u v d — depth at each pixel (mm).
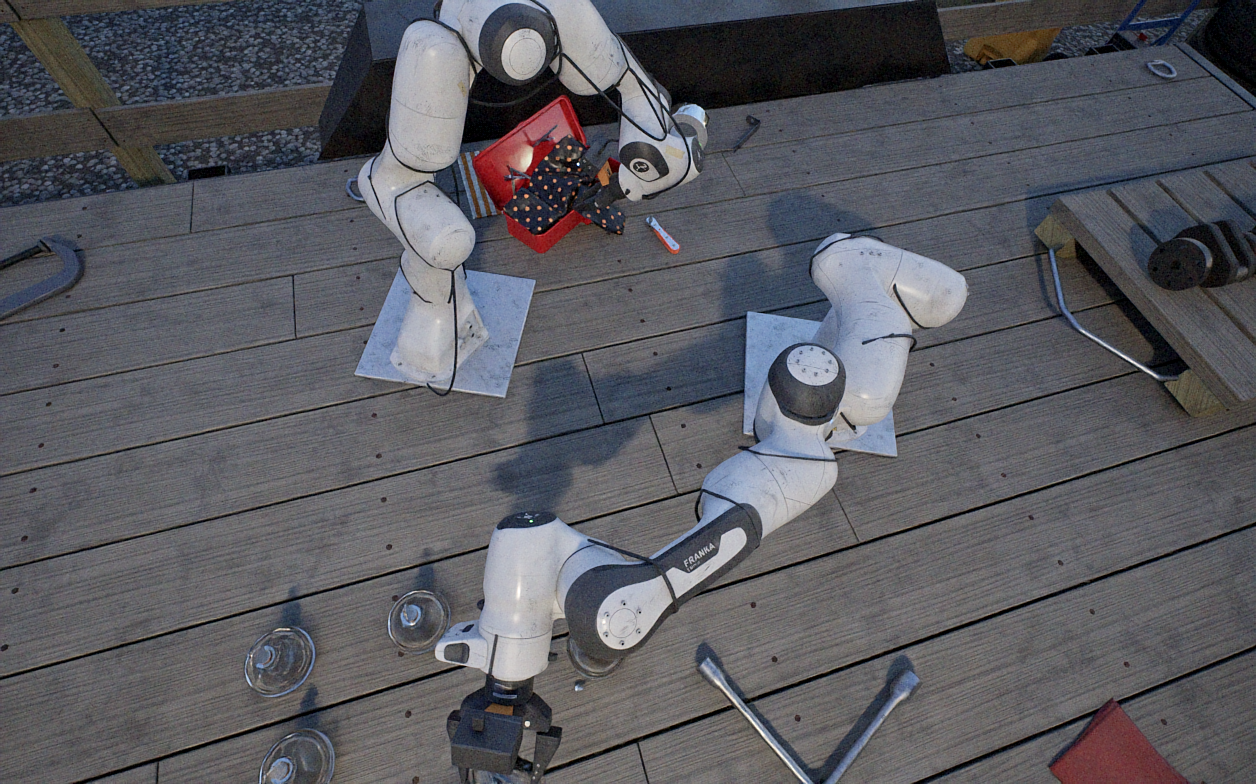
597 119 1773
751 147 1724
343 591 1050
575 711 979
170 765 910
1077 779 966
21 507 1089
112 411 1192
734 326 1391
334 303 1355
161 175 2095
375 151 1654
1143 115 1908
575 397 1272
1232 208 1511
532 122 1463
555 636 1047
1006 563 1147
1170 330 1316
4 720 926
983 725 1004
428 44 826
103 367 1240
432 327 1209
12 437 1153
